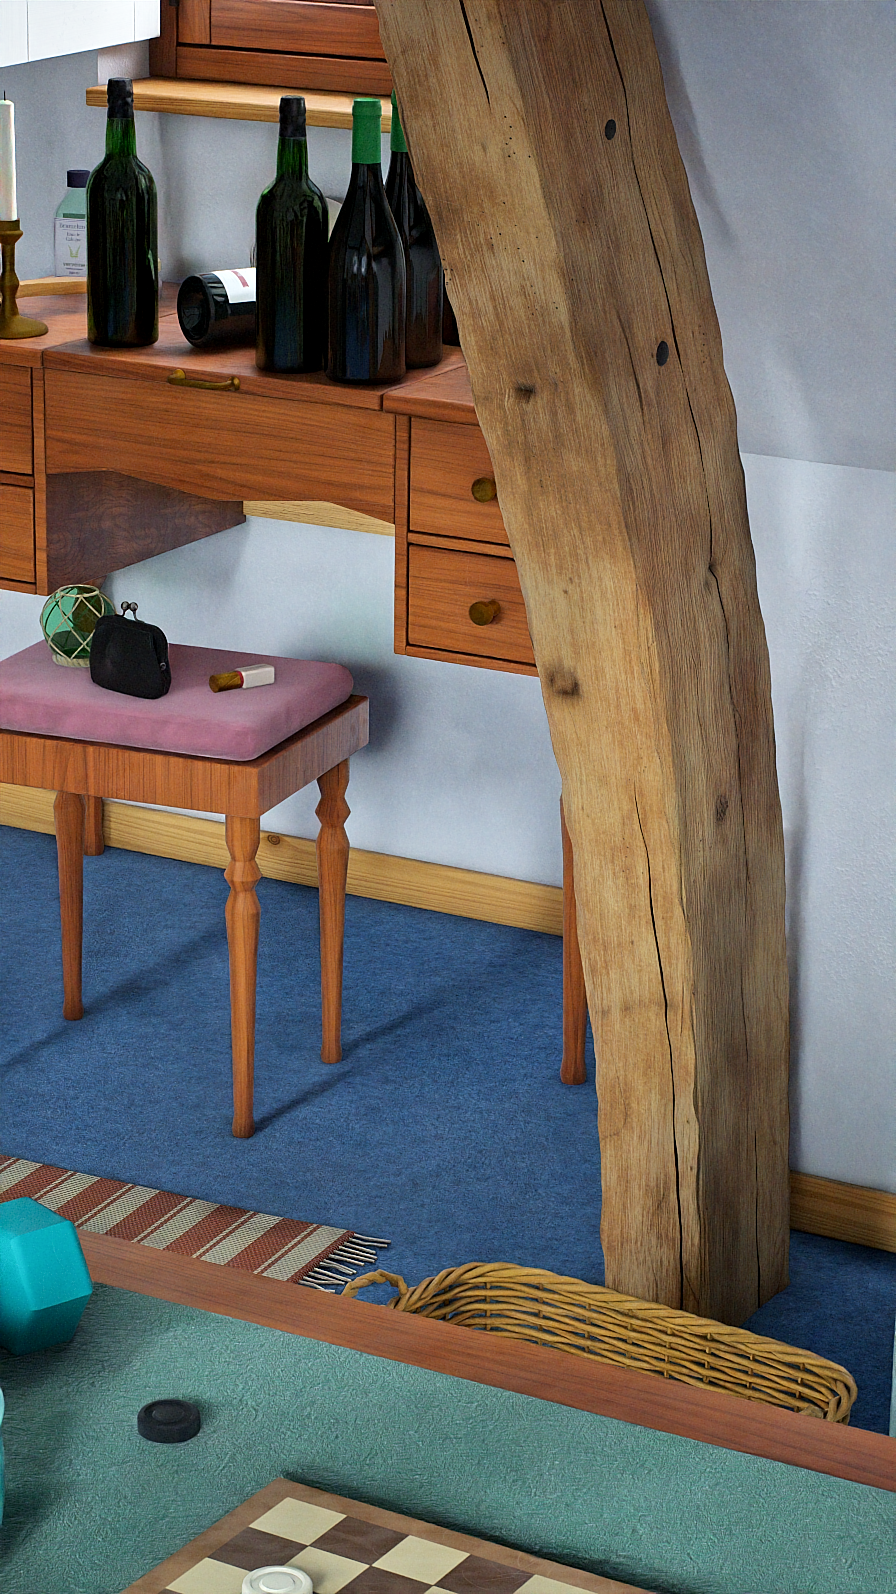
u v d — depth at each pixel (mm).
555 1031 4221
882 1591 1577
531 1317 3179
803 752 3579
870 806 3559
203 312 4148
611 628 3072
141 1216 3707
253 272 4146
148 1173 3825
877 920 3587
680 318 3024
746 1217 3481
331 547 4547
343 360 3949
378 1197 3776
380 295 3925
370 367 3946
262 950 4461
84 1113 3974
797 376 3377
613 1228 3438
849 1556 1605
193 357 4092
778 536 3532
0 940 4481
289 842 4678
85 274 4468
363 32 4466
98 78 4536
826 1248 3674
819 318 3282
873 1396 3371
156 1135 3920
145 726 3810
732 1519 1634
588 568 3042
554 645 3111
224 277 4122
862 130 3022
